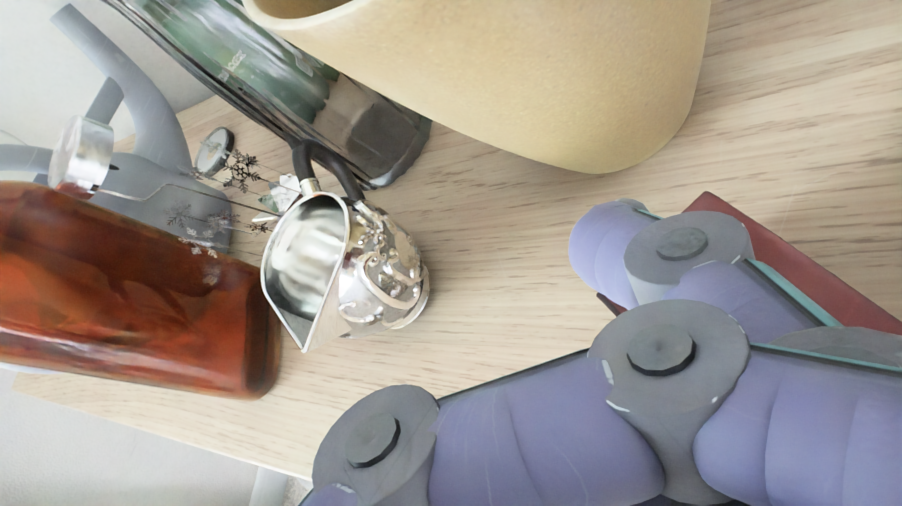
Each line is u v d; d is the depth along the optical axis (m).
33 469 1.012
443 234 0.300
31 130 0.791
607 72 0.158
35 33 0.554
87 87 0.644
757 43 0.229
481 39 0.133
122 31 0.528
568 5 0.130
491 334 0.257
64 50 0.576
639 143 0.215
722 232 0.053
